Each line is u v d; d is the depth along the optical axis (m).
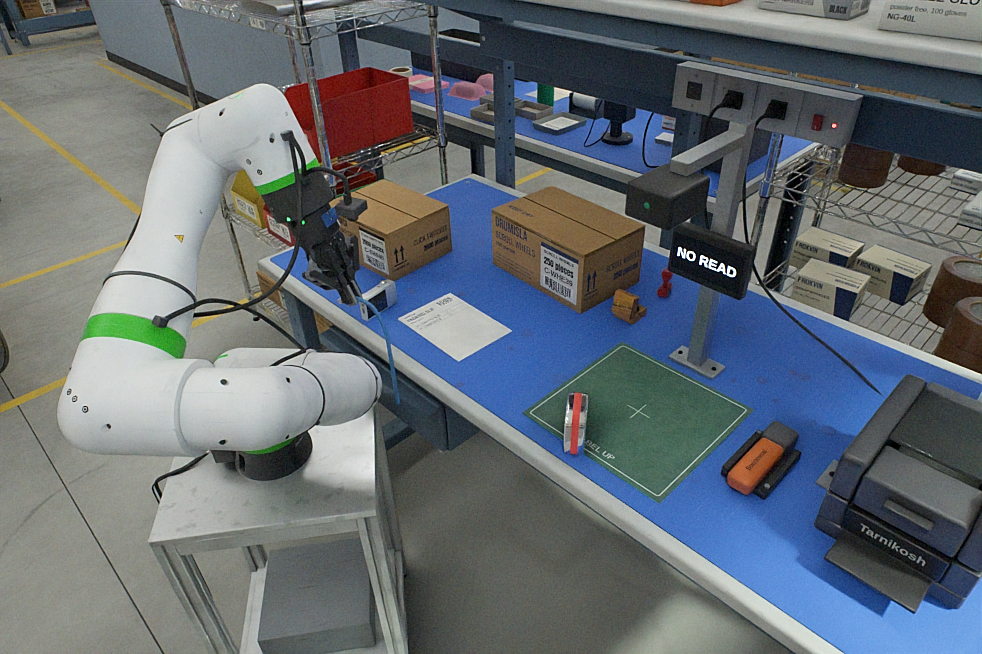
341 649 1.610
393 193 1.709
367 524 1.274
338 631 1.564
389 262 1.577
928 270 1.852
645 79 1.505
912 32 0.914
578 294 1.455
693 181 0.942
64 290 3.288
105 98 5.924
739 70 1.343
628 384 1.280
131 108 5.664
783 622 0.889
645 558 1.977
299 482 1.304
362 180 2.461
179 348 0.889
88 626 1.843
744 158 1.065
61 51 7.443
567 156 2.177
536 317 1.473
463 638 1.791
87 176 4.468
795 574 0.944
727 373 1.303
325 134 1.877
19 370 2.779
